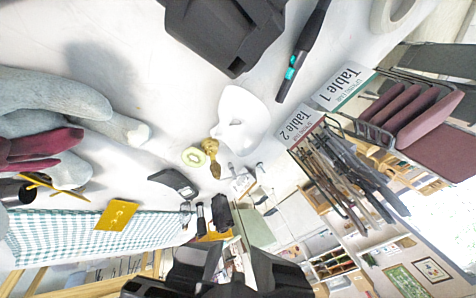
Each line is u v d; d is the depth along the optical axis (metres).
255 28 0.068
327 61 0.260
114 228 0.340
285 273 0.094
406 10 0.219
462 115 0.868
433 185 1.520
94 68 0.155
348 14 0.210
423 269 1.648
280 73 0.245
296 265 0.097
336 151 1.501
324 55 0.249
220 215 0.425
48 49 0.131
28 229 0.274
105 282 1.034
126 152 0.248
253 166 0.440
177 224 0.521
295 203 2.990
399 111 0.905
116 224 0.338
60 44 0.132
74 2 0.117
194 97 0.222
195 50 0.089
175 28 0.073
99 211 0.330
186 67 0.189
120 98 0.186
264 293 0.082
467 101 0.834
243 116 0.282
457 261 1.536
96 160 0.237
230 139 0.312
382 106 0.958
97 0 0.122
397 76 0.902
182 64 0.185
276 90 0.268
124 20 0.138
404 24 0.257
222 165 0.379
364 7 0.210
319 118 0.292
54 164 0.159
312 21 0.182
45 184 0.192
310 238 2.810
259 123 0.286
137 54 0.161
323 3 0.170
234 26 0.073
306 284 0.086
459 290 1.400
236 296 0.066
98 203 0.314
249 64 0.091
